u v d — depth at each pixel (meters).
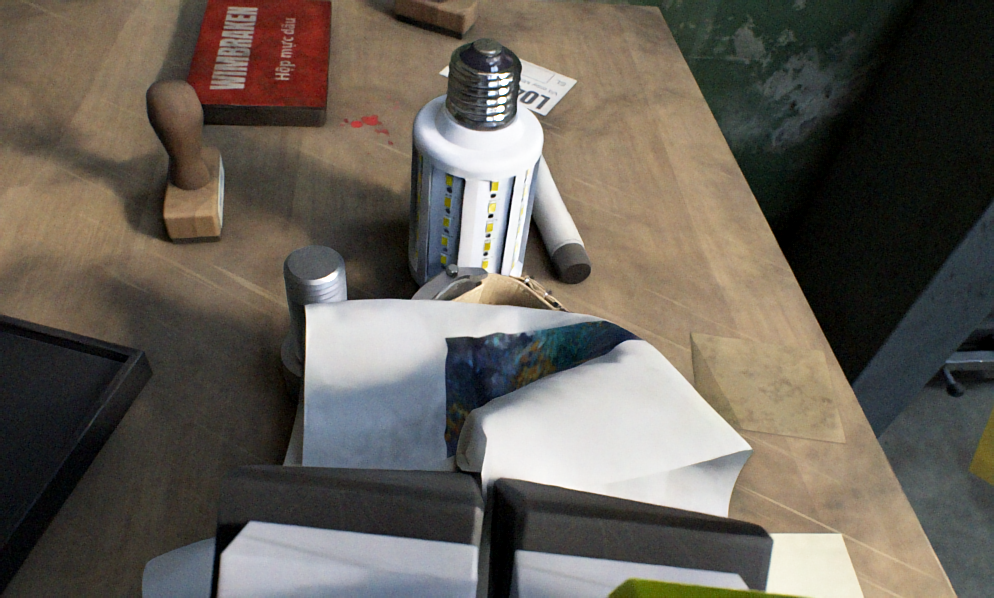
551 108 0.442
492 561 0.111
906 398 1.124
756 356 0.333
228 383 0.294
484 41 0.269
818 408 0.318
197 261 0.333
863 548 0.278
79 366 0.279
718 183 0.413
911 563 0.276
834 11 0.934
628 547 0.077
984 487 1.299
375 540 0.074
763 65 0.980
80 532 0.249
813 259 1.169
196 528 0.255
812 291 1.173
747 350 0.335
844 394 0.325
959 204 0.874
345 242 0.351
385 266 0.344
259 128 0.399
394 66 0.453
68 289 0.315
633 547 0.077
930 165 0.919
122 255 0.331
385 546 0.073
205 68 0.405
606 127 0.436
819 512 0.286
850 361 1.082
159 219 0.347
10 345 0.282
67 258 0.326
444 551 0.074
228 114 0.392
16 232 0.332
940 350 1.038
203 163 0.336
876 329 1.024
